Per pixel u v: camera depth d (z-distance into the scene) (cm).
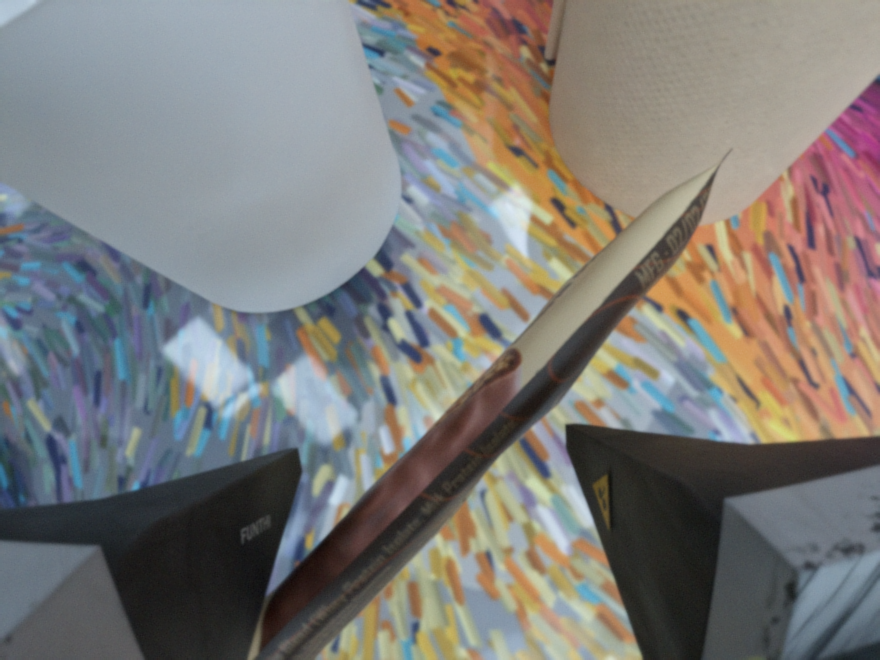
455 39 31.4
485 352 25.6
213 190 15.5
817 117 16.6
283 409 25.8
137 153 12.6
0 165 11.7
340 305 27.1
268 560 7.9
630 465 6.3
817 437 22.6
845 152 26.7
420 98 30.3
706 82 16.1
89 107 10.5
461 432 8.5
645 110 19.2
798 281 24.9
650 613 5.7
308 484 24.6
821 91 14.8
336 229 22.5
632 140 21.3
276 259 21.3
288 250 21.1
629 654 21.0
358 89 19.0
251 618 6.9
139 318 28.1
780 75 14.4
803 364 23.7
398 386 25.6
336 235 22.8
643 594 6.0
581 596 22.0
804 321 24.3
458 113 29.7
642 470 5.9
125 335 28.0
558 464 23.7
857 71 13.8
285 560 23.7
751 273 25.3
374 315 26.7
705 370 24.2
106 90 10.4
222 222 17.2
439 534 23.4
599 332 9.1
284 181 17.4
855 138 26.8
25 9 7.7
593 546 22.5
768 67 14.3
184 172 14.1
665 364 24.5
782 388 23.5
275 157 16.1
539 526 23.1
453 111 29.8
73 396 27.3
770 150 18.7
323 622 7.7
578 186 27.6
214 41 11.3
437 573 22.9
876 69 14.1
